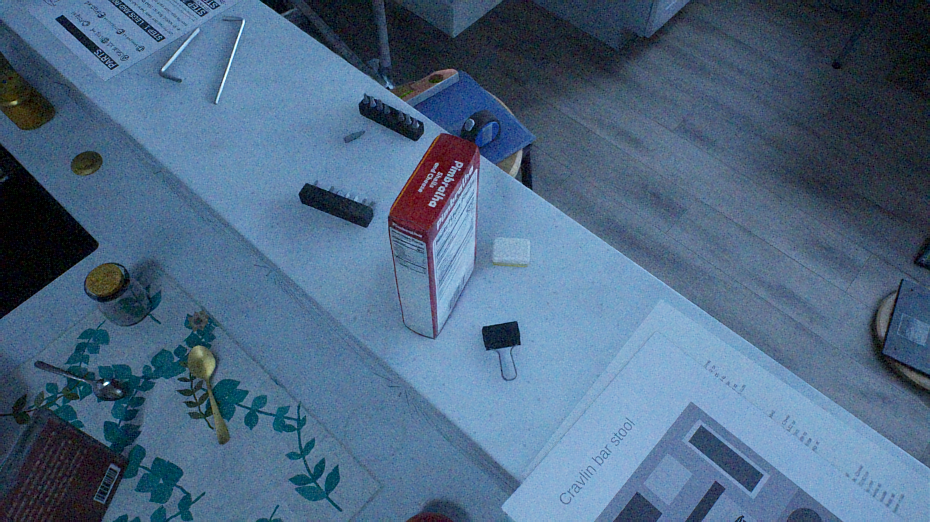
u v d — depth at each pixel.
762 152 2.245
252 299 0.933
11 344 0.898
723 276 2.006
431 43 2.501
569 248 0.678
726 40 2.515
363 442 0.834
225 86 0.788
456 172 0.494
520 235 0.685
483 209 0.701
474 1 2.473
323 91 0.785
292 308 0.927
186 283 0.946
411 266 0.518
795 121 2.315
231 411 0.852
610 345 0.625
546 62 2.453
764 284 1.993
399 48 2.486
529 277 0.661
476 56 2.467
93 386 0.857
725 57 2.470
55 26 0.837
